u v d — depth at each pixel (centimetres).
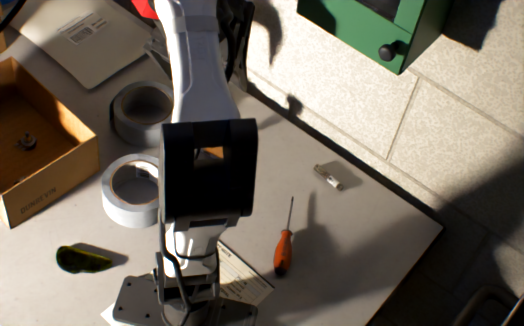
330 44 121.3
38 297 109.5
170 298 102.6
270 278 115.8
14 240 114.7
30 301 109.0
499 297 113.1
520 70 101.1
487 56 103.2
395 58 98.1
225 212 77.4
